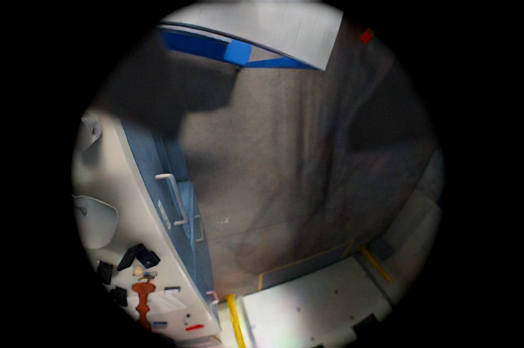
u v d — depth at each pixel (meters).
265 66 0.569
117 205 0.286
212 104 1.067
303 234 2.419
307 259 3.016
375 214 2.967
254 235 2.031
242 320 2.779
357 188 2.215
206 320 0.791
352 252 3.776
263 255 2.386
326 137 1.534
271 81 1.102
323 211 2.243
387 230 3.836
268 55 1.000
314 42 0.298
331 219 2.449
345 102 1.383
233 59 0.779
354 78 1.276
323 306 2.910
